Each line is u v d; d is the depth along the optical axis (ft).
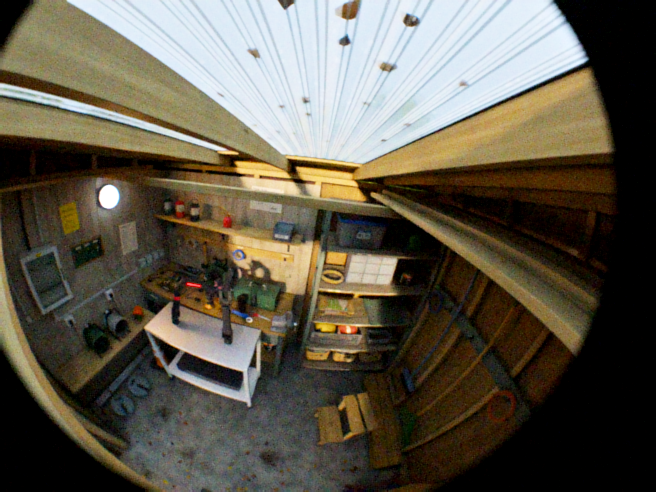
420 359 3.605
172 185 3.138
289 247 5.971
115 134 1.918
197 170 6.336
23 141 0.750
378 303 5.529
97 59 0.355
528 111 0.368
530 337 0.826
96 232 3.440
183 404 3.033
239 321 4.586
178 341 3.340
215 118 1.386
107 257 3.783
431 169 1.403
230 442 2.172
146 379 3.357
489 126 0.679
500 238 0.950
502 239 0.924
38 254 1.457
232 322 4.524
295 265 6.061
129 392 2.522
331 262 6.151
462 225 1.401
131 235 4.803
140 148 2.473
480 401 0.907
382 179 5.506
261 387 4.449
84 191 3.014
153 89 0.717
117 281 4.020
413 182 3.500
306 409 3.676
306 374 5.174
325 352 5.428
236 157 6.124
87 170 2.649
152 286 5.052
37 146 1.531
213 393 3.817
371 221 4.537
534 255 0.565
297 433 2.762
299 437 2.616
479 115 0.811
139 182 3.271
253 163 6.001
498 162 0.634
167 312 4.167
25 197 1.306
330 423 2.755
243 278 5.895
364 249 4.555
